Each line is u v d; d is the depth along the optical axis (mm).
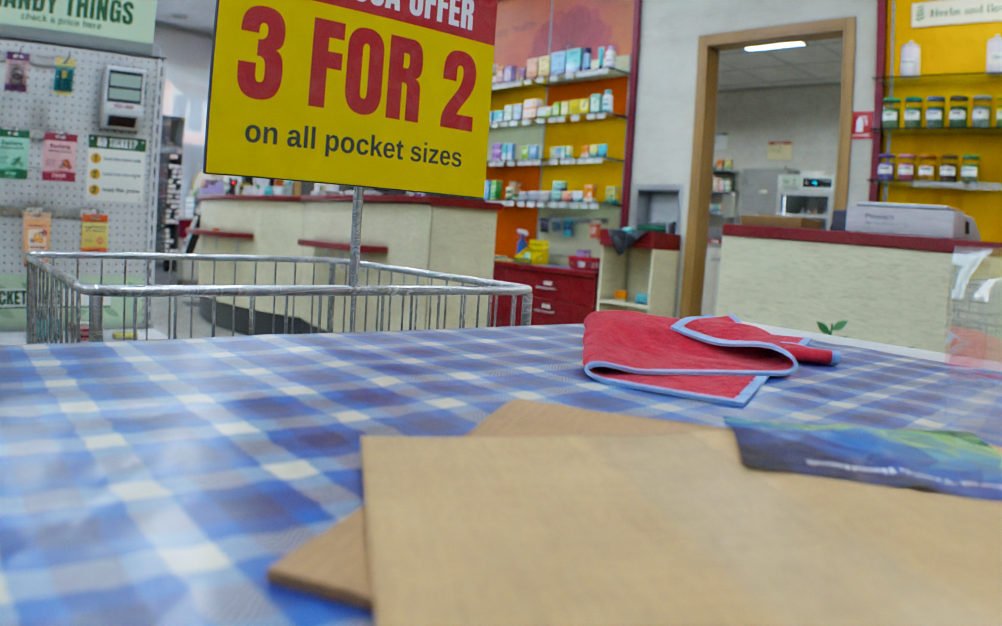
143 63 2376
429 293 774
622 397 403
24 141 2064
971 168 3143
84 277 2343
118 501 204
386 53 705
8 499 193
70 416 282
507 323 5540
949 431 323
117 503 202
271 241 5008
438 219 3788
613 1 5060
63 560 163
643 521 202
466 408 349
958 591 153
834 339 758
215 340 493
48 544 170
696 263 4625
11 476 210
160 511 201
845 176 3810
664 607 152
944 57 3343
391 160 725
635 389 427
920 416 388
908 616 145
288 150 654
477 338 592
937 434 315
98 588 152
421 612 145
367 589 160
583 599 154
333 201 4314
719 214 8505
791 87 7727
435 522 193
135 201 2425
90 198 2324
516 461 252
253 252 5127
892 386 484
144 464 237
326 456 266
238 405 327
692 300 4643
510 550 178
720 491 228
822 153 7483
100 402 304
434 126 753
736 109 8278
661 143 4780
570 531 192
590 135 5265
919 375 540
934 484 238
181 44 8074
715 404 399
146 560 170
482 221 3975
